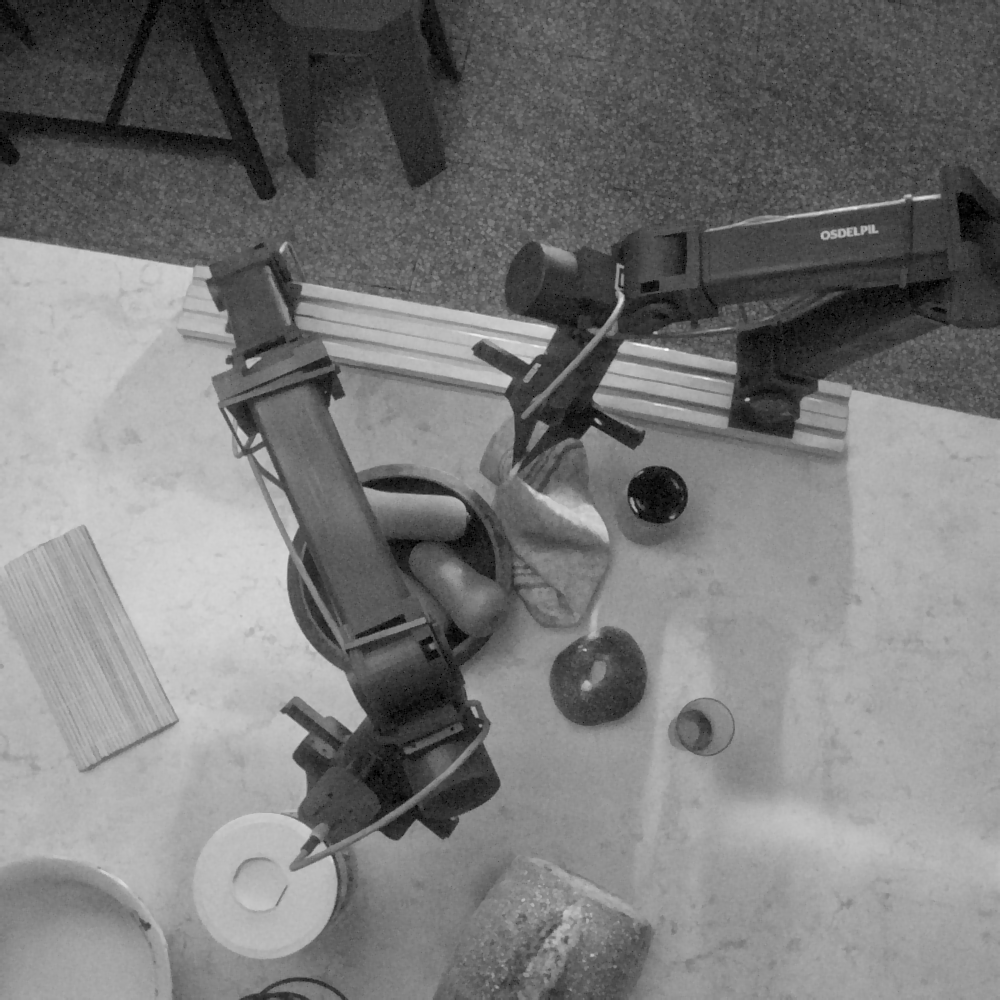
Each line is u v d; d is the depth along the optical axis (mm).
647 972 1091
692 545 1196
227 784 1136
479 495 1160
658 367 1209
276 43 1950
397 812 764
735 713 1153
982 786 1134
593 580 1161
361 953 1096
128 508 1206
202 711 1154
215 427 1228
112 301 1265
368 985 1088
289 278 1104
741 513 1204
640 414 1190
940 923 1101
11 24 2281
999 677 1161
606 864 1117
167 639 1172
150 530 1200
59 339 1254
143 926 984
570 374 926
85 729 1140
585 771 1140
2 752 1143
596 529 1147
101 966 1078
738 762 1141
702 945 1098
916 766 1139
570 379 923
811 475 1215
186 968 1091
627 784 1136
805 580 1187
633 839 1123
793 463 1218
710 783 1136
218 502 1208
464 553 1180
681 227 871
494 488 1211
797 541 1197
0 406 1235
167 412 1233
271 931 960
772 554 1194
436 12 2119
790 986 1087
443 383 1223
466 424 1229
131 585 1186
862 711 1153
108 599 1173
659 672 1164
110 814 1128
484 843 1122
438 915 1105
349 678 784
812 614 1178
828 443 1181
